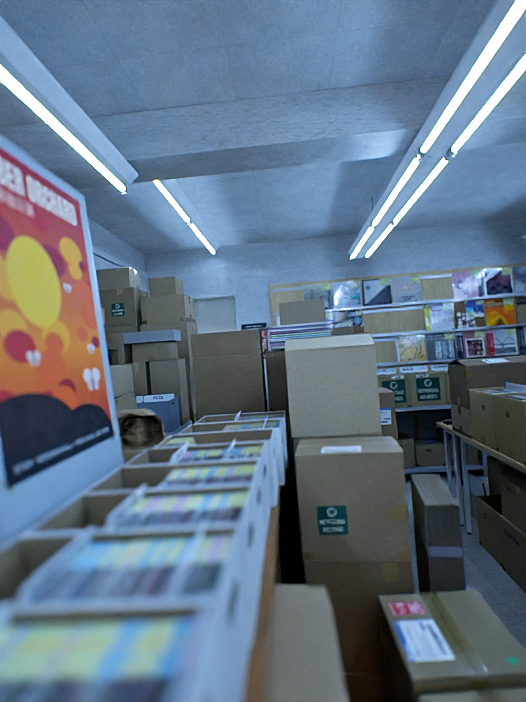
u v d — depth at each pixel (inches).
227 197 140.98
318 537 57.03
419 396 177.72
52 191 47.21
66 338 45.56
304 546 57.33
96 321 53.33
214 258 205.26
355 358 66.87
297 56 75.40
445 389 177.01
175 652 16.52
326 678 26.91
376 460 55.73
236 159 92.08
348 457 56.24
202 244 198.19
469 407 115.62
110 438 52.44
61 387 43.18
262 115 86.56
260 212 158.86
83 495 36.07
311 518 57.11
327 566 56.96
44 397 40.03
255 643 27.91
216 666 18.11
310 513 57.12
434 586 53.81
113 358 79.34
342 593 56.72
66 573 23.59
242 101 86.79
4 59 51.95
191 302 135.18
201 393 88.23
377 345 199.78
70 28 65.16
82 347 48.76
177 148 87.77
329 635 30.89
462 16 68.92
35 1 59.86
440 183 143.26
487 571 105.81
